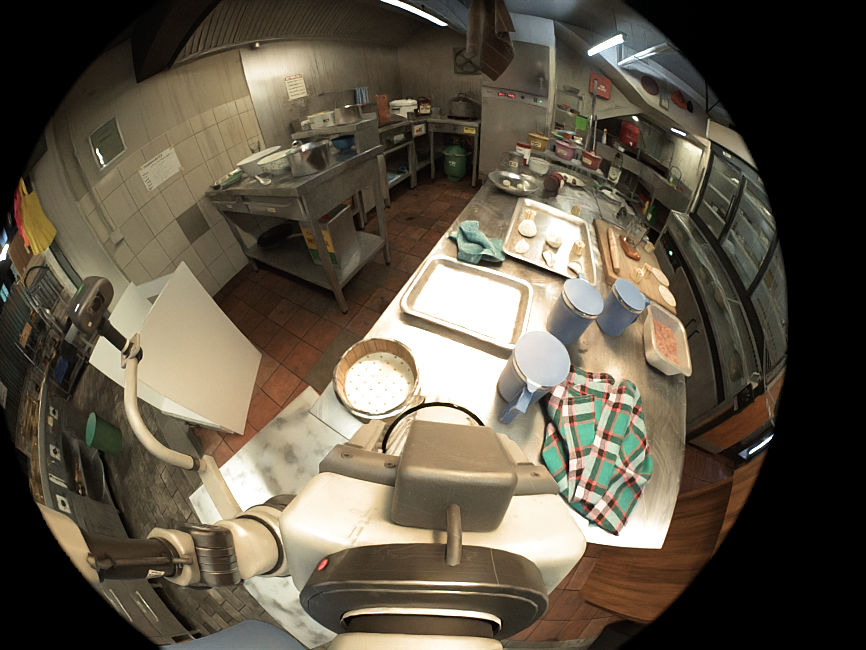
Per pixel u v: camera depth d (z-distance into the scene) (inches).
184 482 36.58
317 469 17.46
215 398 38.38
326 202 41.14
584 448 10.41
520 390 11.45
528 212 25.01
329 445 18.70
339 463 3.25
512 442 4.72
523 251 21.72
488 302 18.74
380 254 76.16
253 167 42.13
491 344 16.49
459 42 59.41
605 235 22.39
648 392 11.63
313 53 48.64
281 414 20.65
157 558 2.37
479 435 2.82
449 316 18.31
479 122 78.23
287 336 60.28
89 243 22.25
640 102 33.59
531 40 41.56
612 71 31.35
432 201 96.17
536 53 37.13
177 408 39.98
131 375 9.69
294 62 46.59
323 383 51.44
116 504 25.70
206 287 65.27
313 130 40.44
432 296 19.68
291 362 55.41
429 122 86.14
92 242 23.01
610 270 18.57
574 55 44.17
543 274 20.15
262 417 47.36
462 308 18.64
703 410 18.15
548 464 10.51
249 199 43.83
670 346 12.21
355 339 57.60
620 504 7.54
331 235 50.63
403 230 83.54
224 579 4.35
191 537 4.83
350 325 60.29
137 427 8.11
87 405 47.85
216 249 63.65
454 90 84.95
